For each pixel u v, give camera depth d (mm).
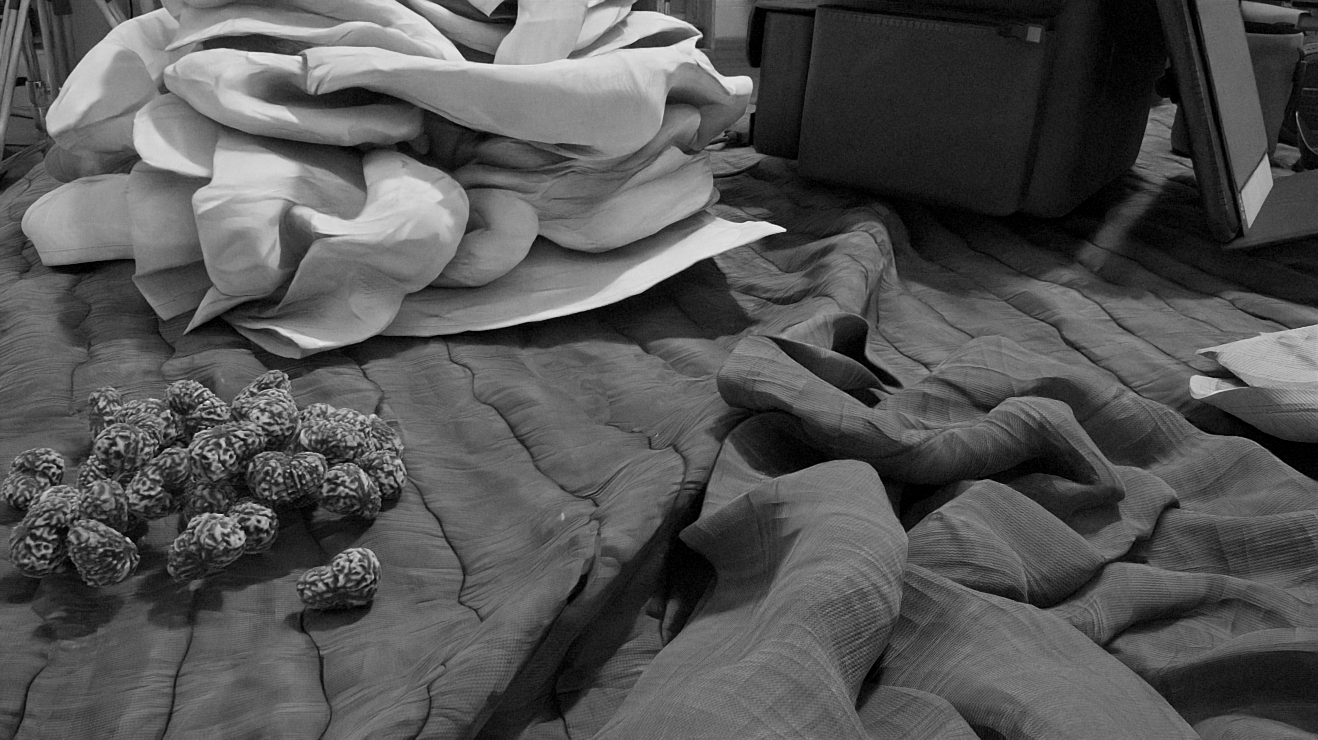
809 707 245
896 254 715
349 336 577
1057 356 598
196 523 385
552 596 330
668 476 391
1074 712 244
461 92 585
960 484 395
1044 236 783
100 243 683
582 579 340
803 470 391
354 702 345
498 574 406
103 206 684
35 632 378
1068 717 241
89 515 392
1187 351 599
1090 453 389
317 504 448
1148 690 276
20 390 536
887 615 285
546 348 606
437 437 509
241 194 569
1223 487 436
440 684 293
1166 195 892
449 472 485
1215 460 441
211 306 598
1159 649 343
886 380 522
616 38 719
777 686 247
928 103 697
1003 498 363
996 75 670
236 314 621
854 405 401
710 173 719
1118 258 732
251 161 585
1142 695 272
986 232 777
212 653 371
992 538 335
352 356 583
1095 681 268
